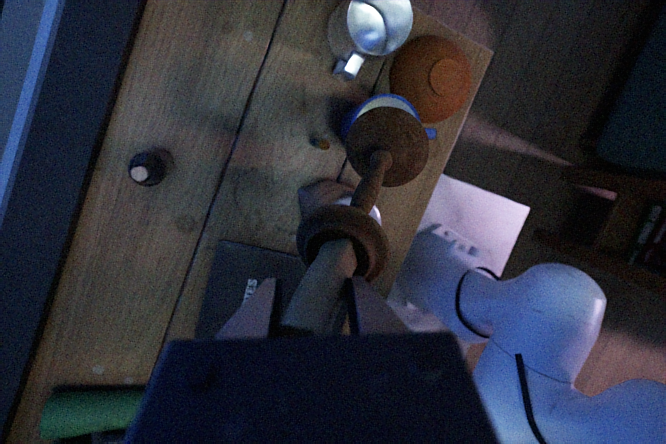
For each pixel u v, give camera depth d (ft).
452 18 4.892
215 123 1.699
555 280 1.581
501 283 1.872
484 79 5.175
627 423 1.288
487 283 1.980
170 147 1.677
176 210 1.741
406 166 0.915
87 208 1.654
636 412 1.290
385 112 0.891
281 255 1.862
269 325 0.395
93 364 1.807
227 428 0.222
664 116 4.496
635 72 5.032
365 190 0.683
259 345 0.278
